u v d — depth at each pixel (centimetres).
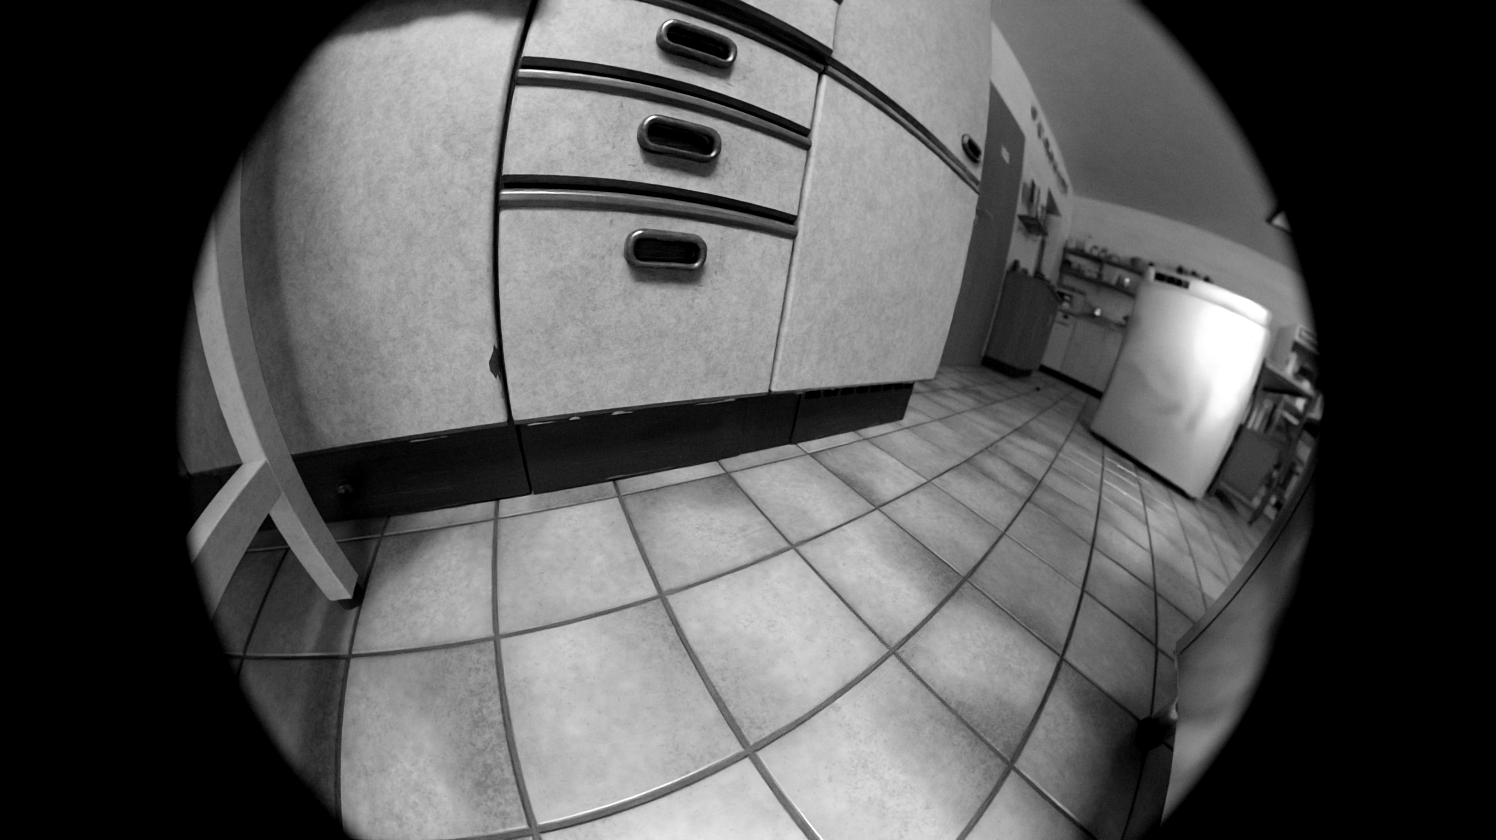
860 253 53.1
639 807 15.6
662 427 55.1
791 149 38.1
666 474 58.8
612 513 47.6
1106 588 38.2
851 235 50.3
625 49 22.1
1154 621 28.6
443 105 15.9
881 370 71.1
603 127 26.2
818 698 27.1
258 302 10.6
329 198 12.8
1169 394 81.2
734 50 26.2
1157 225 187.2
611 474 53.6
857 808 16.7
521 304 30.9
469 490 40.4
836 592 40.5
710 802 17.0
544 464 46.2
